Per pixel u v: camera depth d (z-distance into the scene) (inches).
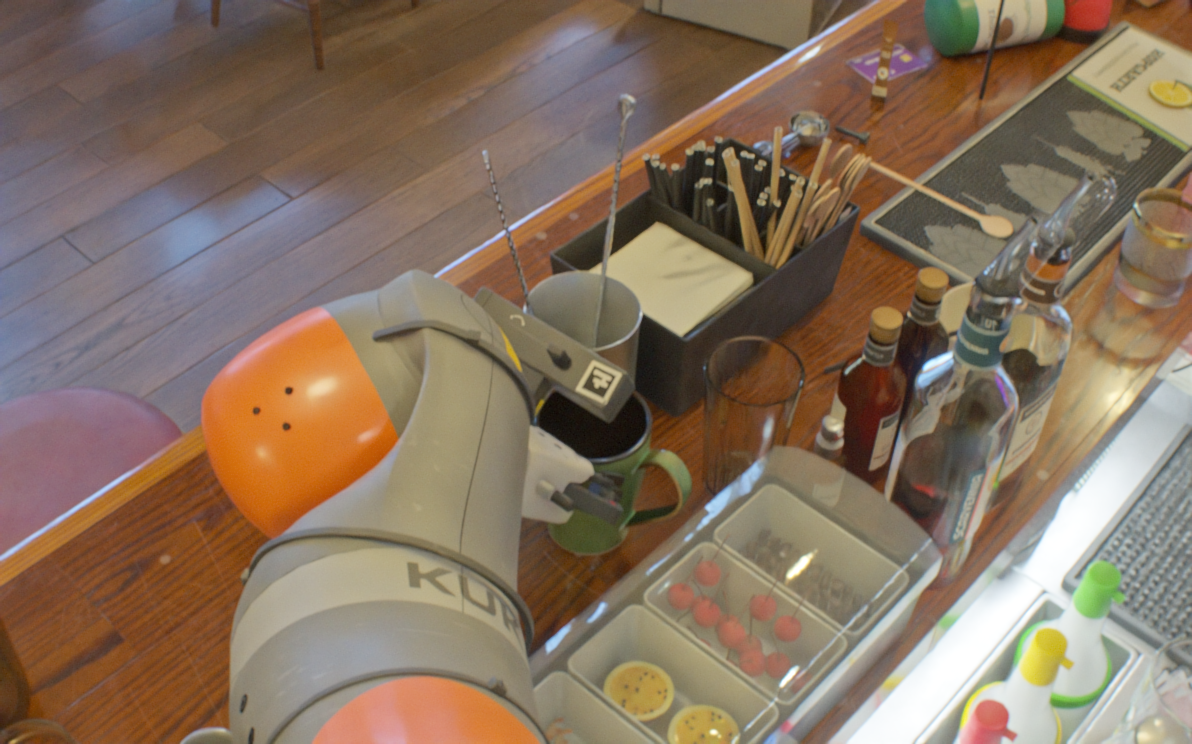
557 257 49.01
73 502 59.38
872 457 45.81
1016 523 45.93
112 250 117.76
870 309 53.27
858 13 69.04
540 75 137.77
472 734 19.64
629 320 46.59
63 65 138.41
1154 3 70.94
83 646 41.59
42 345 109.49
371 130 130.63
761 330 50.30
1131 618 51.29
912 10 69.43
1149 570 53.14
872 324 42.98
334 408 28.66
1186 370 64.07
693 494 46.58
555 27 144.32
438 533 25.11
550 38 142.75
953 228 56.14
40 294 113.69
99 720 39.78
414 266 116.96
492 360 29.08
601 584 43.89
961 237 55.74
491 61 139.42
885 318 42.92
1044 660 45.16
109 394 64.32
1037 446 48.42
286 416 28.57
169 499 45.83
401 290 29.75
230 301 113.45
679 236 50.91
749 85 63.94
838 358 51.32
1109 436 49.86
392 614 22.94
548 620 42.87
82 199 122.71
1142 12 70.61
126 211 121.55
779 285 49.14
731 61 140.53
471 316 29.84
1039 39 66.96
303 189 124.08
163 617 42.48
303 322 29.88
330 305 30.41
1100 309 53.66
